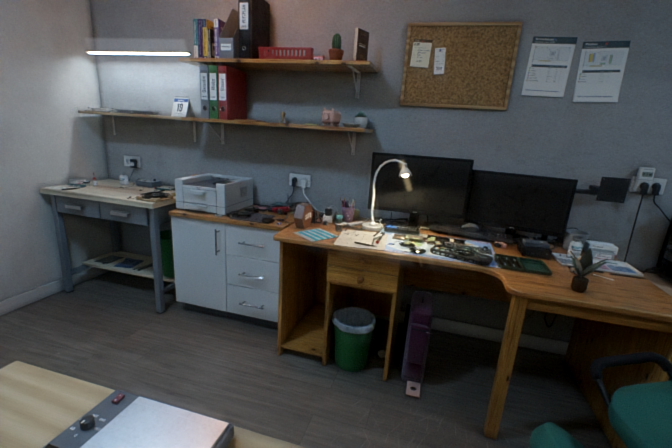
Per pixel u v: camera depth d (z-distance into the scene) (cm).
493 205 201.3
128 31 256.5
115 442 57.9
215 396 174.1
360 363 197.2
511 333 145.9
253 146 251.7
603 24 182.5
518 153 207.3
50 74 240.3
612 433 161.0
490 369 208.0
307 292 242.2
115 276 295.9
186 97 256.6
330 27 218.6
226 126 253.6
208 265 231.1
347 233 194.3
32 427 64.3
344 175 238.8
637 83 184.6
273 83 236.8
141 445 57.6
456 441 157.4
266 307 226.7
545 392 191.9
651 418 96.8
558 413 177.6
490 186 199.7
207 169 266.3
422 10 203.0
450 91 208.3
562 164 202.6
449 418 170.0
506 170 211.2
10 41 216.1
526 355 223.9
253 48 211.4
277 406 170.5
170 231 270.3
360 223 215.4
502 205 199.3
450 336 239.6
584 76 189.9
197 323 235.5
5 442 61.1
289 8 222.5
